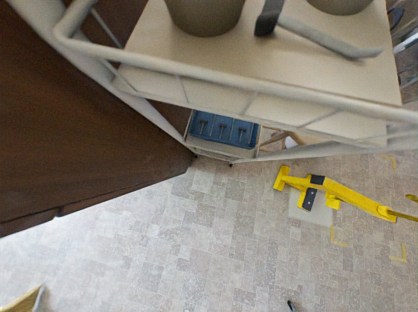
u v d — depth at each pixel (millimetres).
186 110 400
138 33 82
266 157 254
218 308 600
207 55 79
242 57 79
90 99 109
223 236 673
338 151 113
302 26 73
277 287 623
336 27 86
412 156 795
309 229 687
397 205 723
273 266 644
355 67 78
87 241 659
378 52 70
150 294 610
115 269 632
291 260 651
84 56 70
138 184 226
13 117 71
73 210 120
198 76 53
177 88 87
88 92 106
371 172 767
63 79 89
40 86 79
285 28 77
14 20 64
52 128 89
